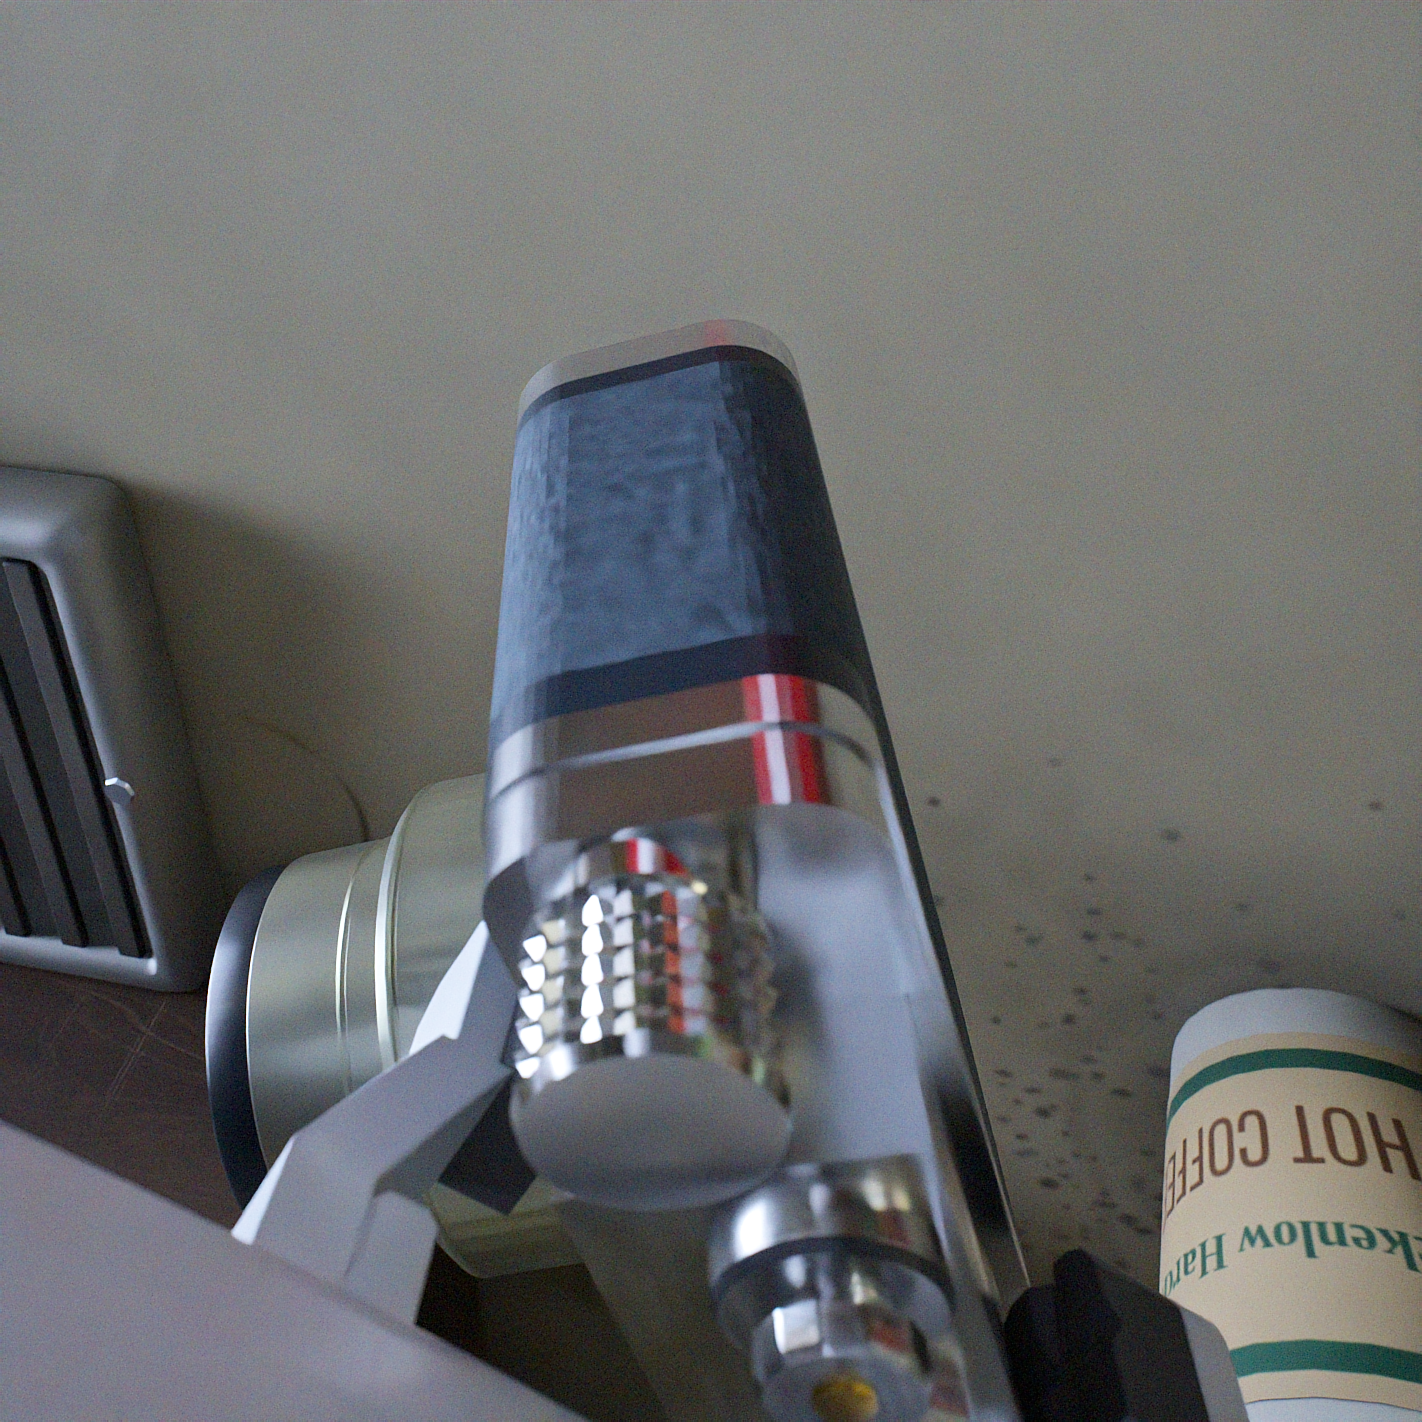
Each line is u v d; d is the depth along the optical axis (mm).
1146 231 230
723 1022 102
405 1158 123
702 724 118
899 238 241
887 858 114
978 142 229
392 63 248
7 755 345
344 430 294
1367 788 275
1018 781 296
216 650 339
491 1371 106
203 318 288
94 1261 97
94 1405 91
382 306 275
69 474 321
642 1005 101
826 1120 118
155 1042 371
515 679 131
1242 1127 283
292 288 279
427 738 336
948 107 228
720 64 233
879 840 113
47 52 265
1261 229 226
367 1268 113
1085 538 262
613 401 162
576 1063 99
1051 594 270
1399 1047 291
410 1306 113
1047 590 270
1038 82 222
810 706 118
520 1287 450
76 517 304
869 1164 115
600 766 119
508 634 138
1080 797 294
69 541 302
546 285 263
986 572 271
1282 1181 269
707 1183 107
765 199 243
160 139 269
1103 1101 338
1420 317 227
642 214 251
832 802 111
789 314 254
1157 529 257
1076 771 291
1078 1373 149
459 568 306
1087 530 261
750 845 114
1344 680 264
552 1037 103
